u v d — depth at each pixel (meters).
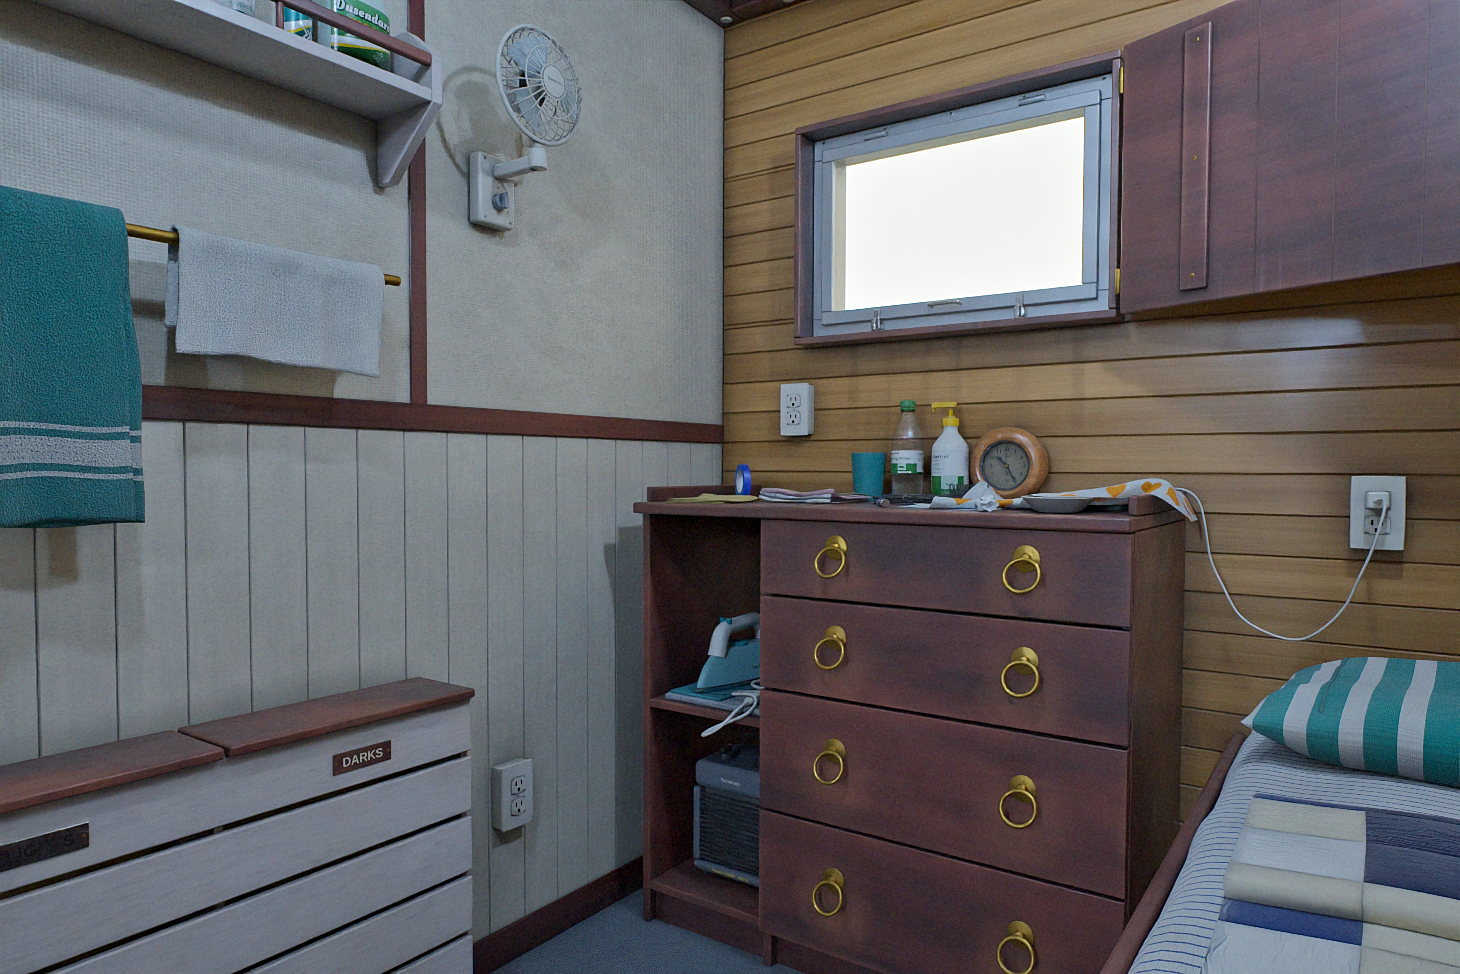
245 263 1.197
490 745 1.664
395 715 1.312
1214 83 1.479
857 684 1.550
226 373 1.269
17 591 1.079
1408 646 1.464
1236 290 1.456
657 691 1.863
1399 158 1.272
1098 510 1.496
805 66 2.071
